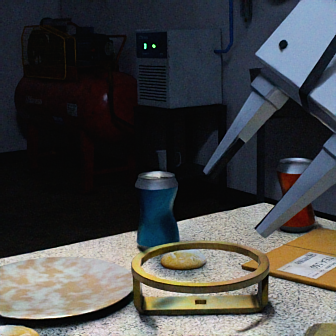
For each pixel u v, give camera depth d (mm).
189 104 3913
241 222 1124
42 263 911
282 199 380
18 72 5657
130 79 4380
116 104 4277
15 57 5621
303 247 960
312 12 407
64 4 5712
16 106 5276
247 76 3908
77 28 4704
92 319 750
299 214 1040
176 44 3799
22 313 743
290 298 793
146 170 4203
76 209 4142
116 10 5017
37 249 3369
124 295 784
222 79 4101
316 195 376
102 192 4576
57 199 4408
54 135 5942
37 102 4911
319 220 1120
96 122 4292
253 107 423
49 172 5296
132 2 4821
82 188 4557
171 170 3892
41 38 4900
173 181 968
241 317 745
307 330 697
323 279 831
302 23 409
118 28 5026
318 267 874
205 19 4157
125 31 4950
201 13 4182
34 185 4842
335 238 996
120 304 792
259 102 421
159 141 4766
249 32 3841
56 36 5017
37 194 4561
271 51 416
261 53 421
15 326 699
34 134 5246
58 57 4994
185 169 4203
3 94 5609
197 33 3872
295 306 769
